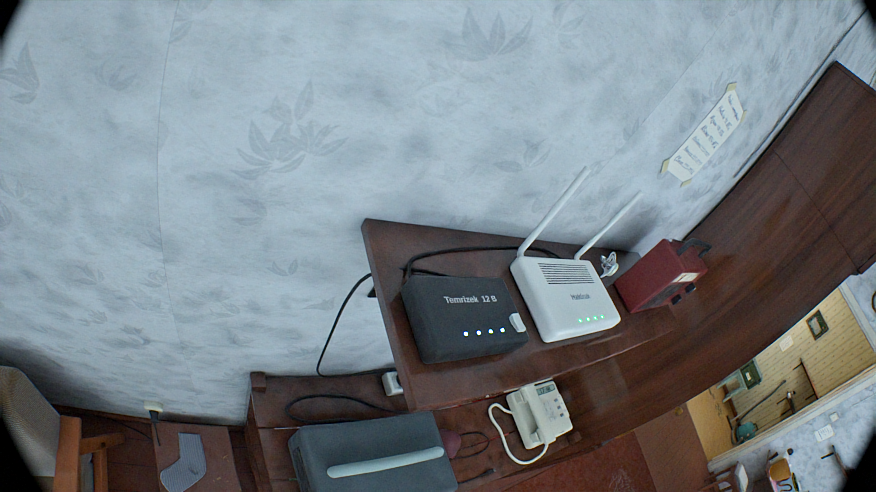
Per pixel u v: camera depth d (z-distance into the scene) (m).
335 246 0.441
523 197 0.481
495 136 0.379
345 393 0.791
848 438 1.176
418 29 0.259
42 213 0.210
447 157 0.383
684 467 2.161
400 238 0.422
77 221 0.246
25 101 0.133
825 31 0.341
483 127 0.365
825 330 2.360
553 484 1.619
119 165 0.235
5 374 0.261
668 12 0.289
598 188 0.523
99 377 0.532
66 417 0.413
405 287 0.358
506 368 0.371
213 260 0.385
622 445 2.054
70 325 0.359
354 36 0.248
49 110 0.153
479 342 0.338
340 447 0.535
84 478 0.423
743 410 3.169
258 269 0.427
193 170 0.283
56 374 0.462
